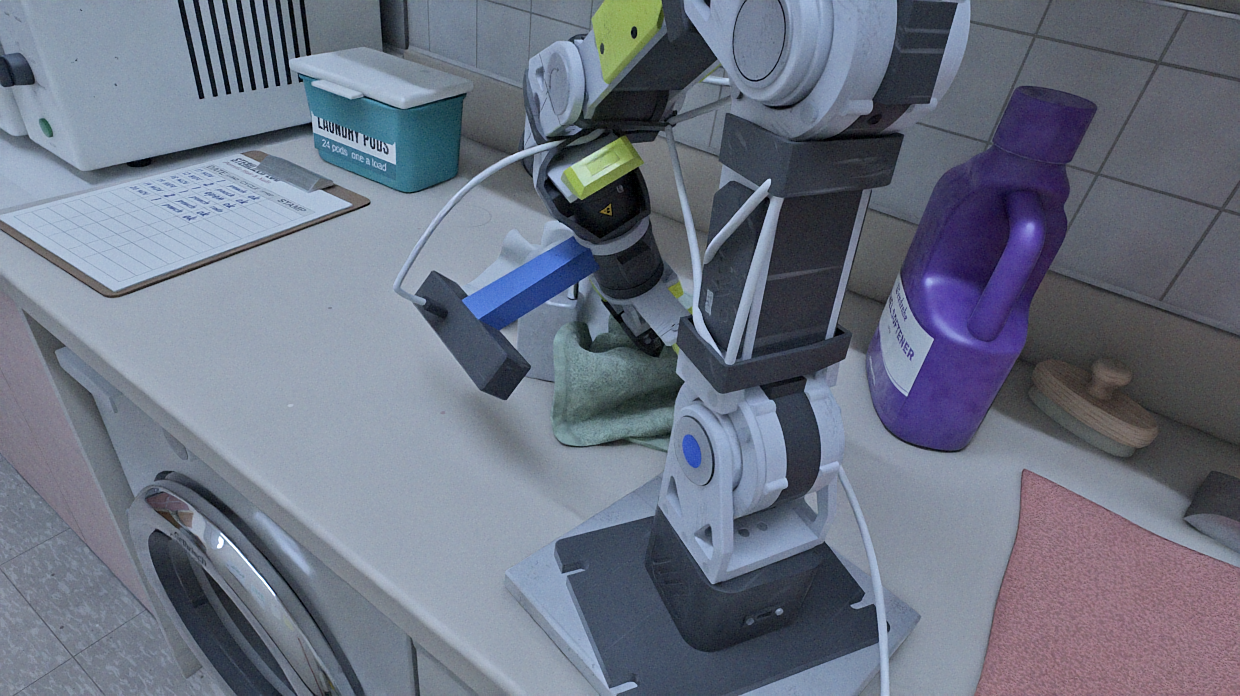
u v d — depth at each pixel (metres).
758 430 0.339
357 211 0.855
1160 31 0.591
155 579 0.962
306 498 0.494
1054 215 0.542
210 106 0.918
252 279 0.708
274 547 0.736
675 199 0.927
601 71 0.405
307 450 0.530
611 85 0.400
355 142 0.903
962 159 0.720
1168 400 0.695
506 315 0.493
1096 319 0.701
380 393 0.592
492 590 0.452
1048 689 0.437
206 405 0.556
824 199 0.307
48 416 1.037
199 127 0.917
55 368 0.863
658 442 0.578
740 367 0.323
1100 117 0.639
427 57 1.081
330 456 0.528
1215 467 0.647
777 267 0.314
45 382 0.951
